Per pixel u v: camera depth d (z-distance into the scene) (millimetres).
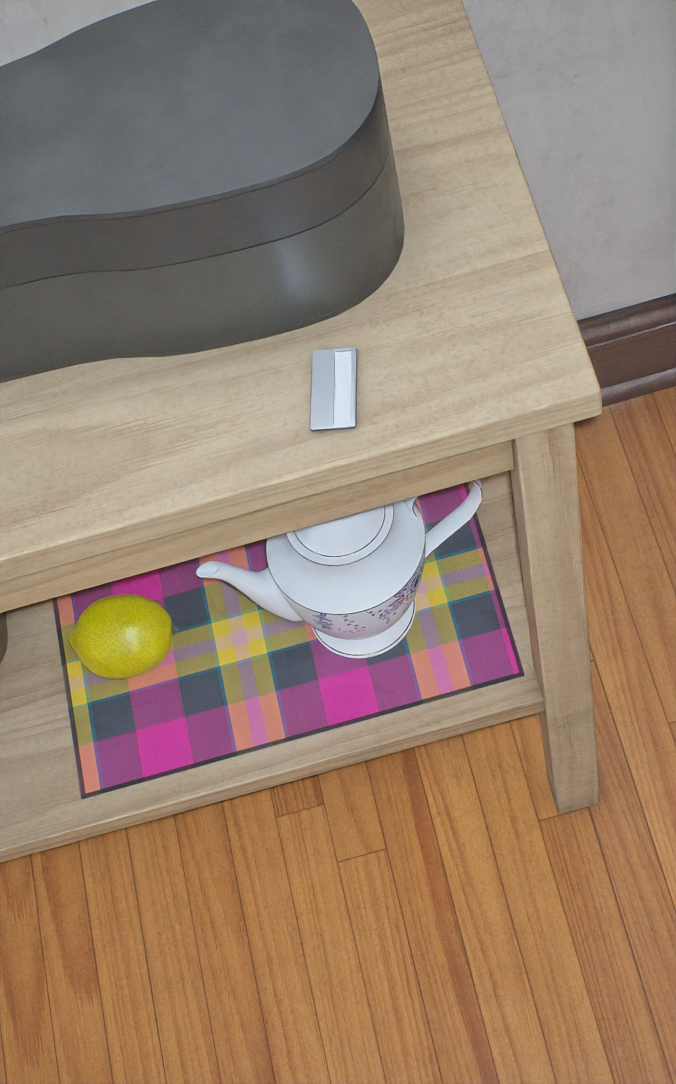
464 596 1751
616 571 1999
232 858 1896
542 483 1405
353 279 1356
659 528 2018
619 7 1688
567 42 1708
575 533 1468
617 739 1900
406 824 1887
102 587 1816
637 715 1910
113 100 1311
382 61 1502
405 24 1520
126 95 1311
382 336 1361
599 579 1997
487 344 1343
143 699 1746
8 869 1927
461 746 1922
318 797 1917
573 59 1726
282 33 1319
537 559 1486
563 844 1851
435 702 1700
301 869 1879
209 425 1343
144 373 1376
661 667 1934
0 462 1354
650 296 2019
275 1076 1776
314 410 1330
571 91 1757
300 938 1842
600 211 1896
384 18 1527
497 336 1345
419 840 1876
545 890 1830
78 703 1754
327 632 1675
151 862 1907
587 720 1720
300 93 1287
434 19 1518
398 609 1657
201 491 1315
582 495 2054
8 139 1306
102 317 1348
